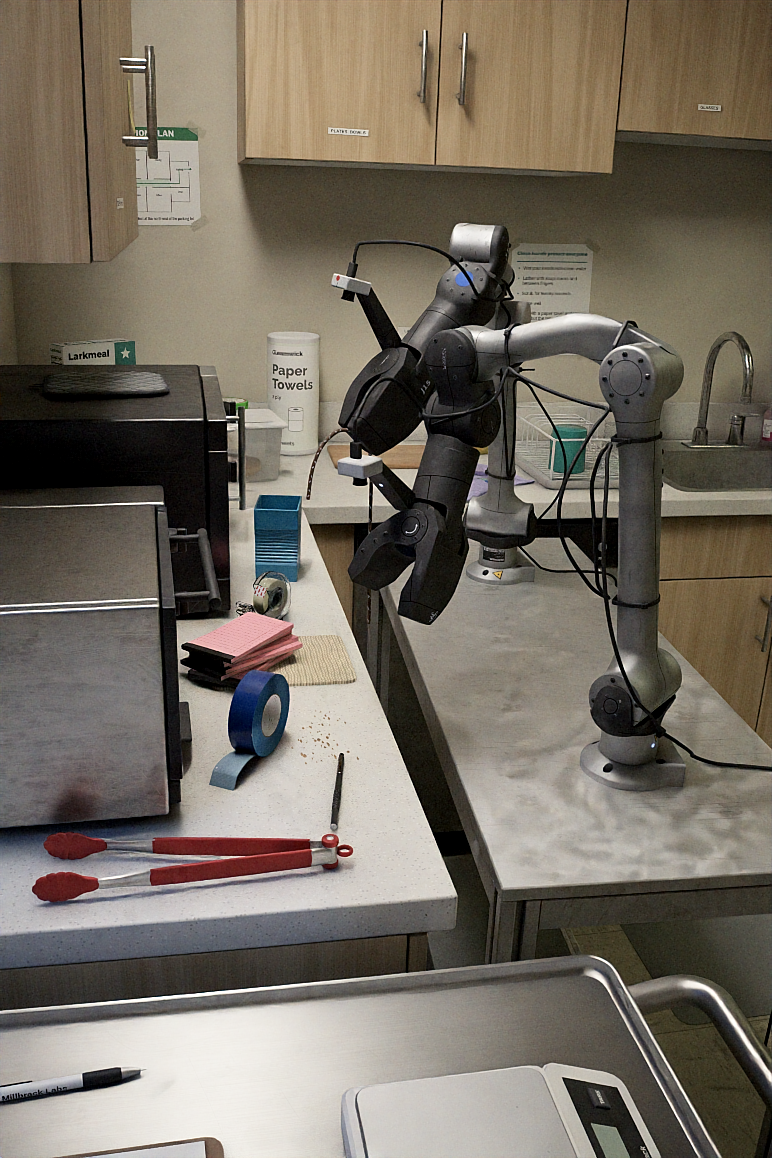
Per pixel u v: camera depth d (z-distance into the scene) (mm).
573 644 1546
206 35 2297
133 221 1622
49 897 884
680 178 2601
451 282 1343
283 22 2032
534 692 1388
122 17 1407
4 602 912
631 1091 783
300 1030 834
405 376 1318
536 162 2215
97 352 2310
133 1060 797
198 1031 829
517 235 2577
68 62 998
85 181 1038
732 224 2666
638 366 1035
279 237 2477
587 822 1096
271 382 2444
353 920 908
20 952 858
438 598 1201
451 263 1383
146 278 2454
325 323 2566
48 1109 749
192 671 1300
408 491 1189
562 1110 726
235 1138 732
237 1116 751
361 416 1308
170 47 2293
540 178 2539
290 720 1221
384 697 2077
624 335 1079
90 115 1019
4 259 1049
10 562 1011
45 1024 826
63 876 882
